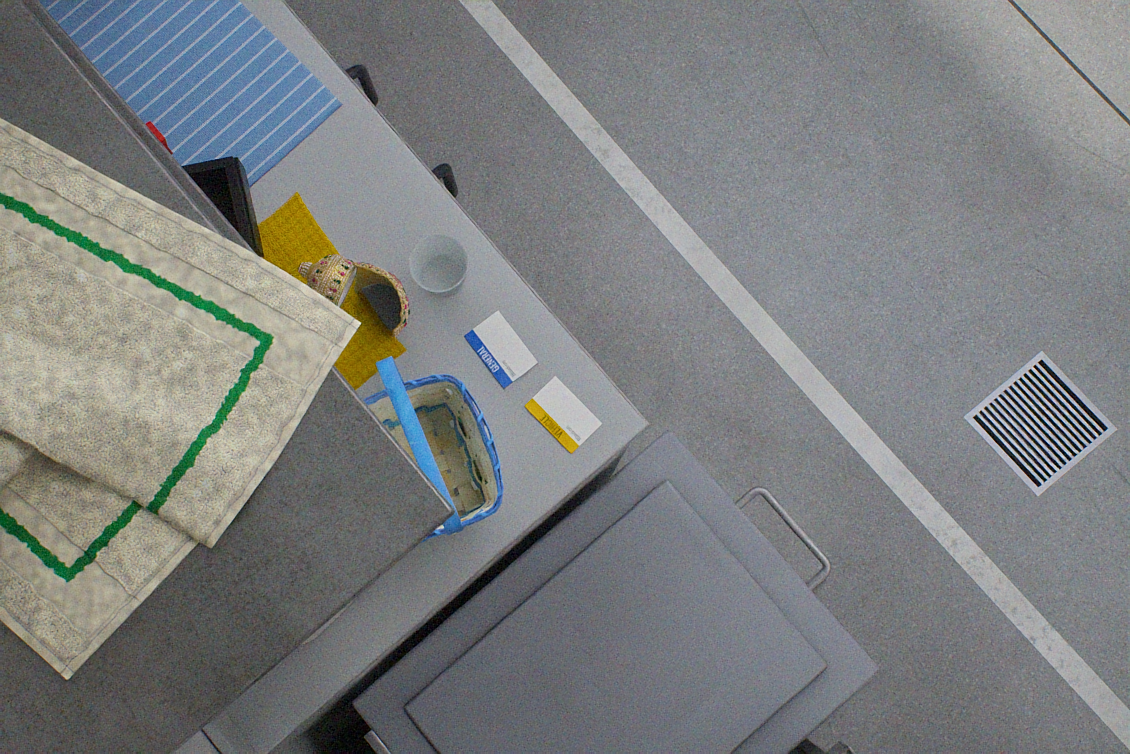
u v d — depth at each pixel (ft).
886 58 8.853
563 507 6.276
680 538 5.807
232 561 3.182
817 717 5.732
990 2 8.901
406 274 5.542
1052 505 8.436
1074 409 8.789
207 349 3.241
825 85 8.829
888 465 8.472
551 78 8.842
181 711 3.134
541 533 7.152
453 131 8.794
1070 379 8.548
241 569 3.179
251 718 5.290
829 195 8.724
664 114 8.806
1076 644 8.317
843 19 8.892
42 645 3.144
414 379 5.479
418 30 8.892
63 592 3.161
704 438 8.501
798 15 8.897
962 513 8.430
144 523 3.182
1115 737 8.241
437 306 5.522
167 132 5.627
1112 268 8.648
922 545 8.402
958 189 8.726
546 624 5.756
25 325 3.250
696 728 5.694
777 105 8.812
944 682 8.285
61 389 3.158
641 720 5.699
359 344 5.497
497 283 5.535
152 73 5.663
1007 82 8.825
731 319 8.610
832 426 8.509
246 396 3.225
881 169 8.747
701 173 8.749
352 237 5.565
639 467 5.884
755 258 8.667
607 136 8.785
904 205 8.713
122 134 3.331
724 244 8.681
